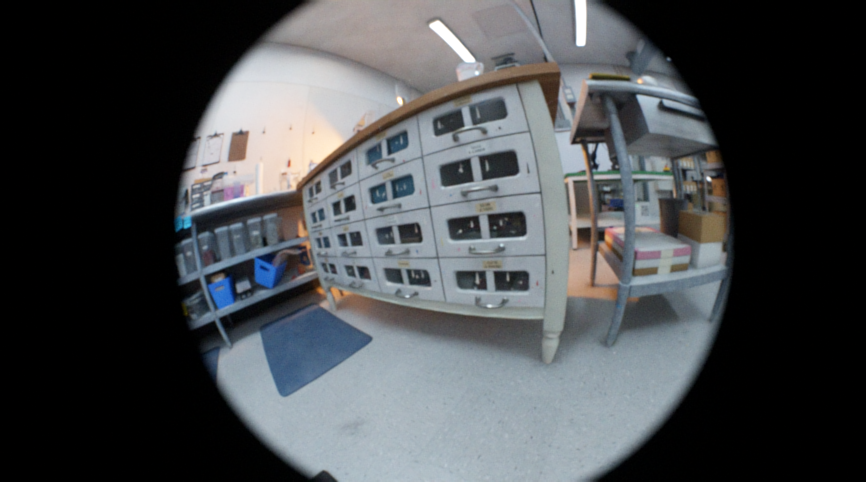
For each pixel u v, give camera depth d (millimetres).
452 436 302
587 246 1663
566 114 2432
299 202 1363
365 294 827
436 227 563
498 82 370
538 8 821
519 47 1827
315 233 944
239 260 626
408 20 1148
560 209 405
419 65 2279
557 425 260
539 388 417
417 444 273
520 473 145
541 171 405
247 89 526
